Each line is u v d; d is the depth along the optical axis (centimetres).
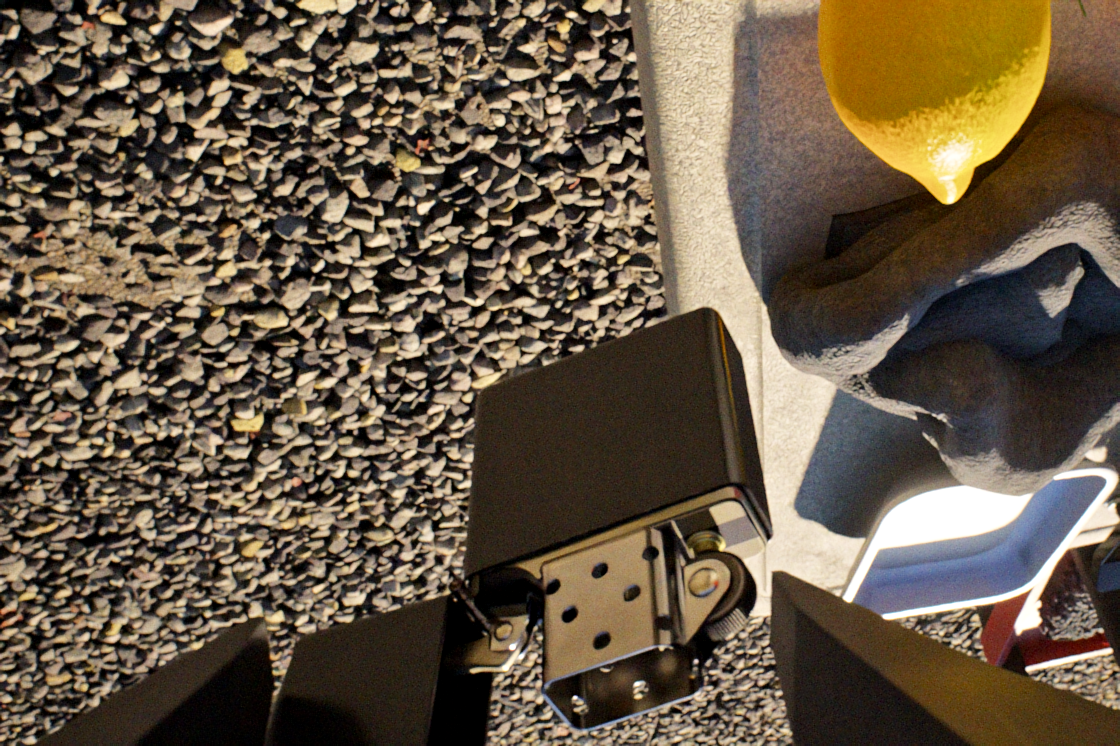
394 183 145.2
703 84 36.5
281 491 195.1
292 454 186.2
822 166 40.6
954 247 40.2
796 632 14.1
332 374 173.0
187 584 210.7
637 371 17.1
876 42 29.8
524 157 147.6
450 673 16.0
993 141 31.3
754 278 45.1
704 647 14.4
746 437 16.1
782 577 15.3
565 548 15.3
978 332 43.8
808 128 39.0
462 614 15.6
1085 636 160.6
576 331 177.4
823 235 43.6
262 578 213.3
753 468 15.8
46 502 182.3
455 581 15.6
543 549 15.3
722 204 41.0
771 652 298.0
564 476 16.1
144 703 12.0
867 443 56.8
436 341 171.9
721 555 14.8
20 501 180.2
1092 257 41.9
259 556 208.3
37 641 215.4
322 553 211.7
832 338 41.7
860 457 57.8
